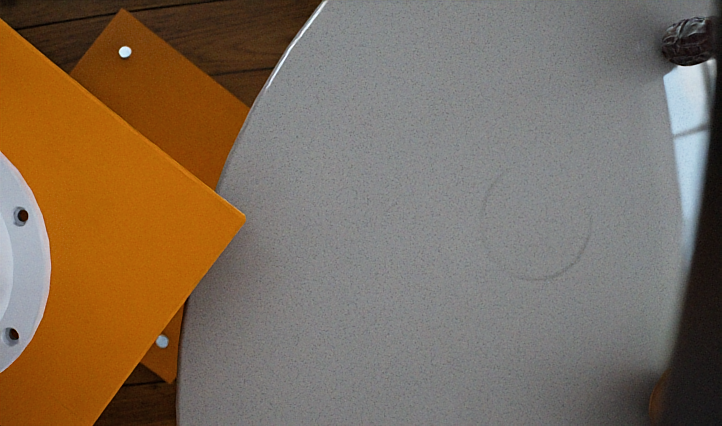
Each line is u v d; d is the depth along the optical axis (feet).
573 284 1.224
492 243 1.196
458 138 1.180
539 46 1.198
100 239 1.018
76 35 3.351
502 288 1.202
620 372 1.248
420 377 1.184
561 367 1.227
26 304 0.971
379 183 1.161
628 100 1.230
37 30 3.315
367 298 1.164
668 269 1.257
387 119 1.159
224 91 3.447
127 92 3.368
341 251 1.154
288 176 1.136
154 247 1.032
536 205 1.207
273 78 1.127
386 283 1.169
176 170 1.034
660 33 1.238
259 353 1.138
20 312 0.969
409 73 1.162
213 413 1.129
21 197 0.965
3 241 0.932
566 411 1.233
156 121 3.397
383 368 1.173
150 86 3.386
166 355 3.444
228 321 1.128
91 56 3.330
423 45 1.165
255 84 3.511
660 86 1.241
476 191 1.188
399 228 1.169
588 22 1.212
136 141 1.022
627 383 1.252
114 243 1.022
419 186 1.172
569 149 1.214
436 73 1.170
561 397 1.230
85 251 1.015
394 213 1.167
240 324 1.132
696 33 1.107
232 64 3.489
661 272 1.254
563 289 1.221
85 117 1.008
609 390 1.246
